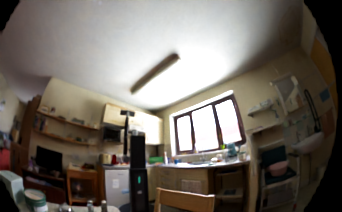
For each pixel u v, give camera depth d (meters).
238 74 1.669
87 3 0.552
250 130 0.893
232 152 1.221
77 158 1.352
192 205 0.392
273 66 1.123
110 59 1.350
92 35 0.937
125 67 1.535
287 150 0.671
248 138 0.878
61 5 0.413
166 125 2.822
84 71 1.470
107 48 1.169
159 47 1.249
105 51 1.206
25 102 1.998
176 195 0.489
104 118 1.787
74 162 1.297
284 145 0.732
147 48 1.254
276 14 0.423
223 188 1.171
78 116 1.665
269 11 0.454
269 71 1.198
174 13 0.827
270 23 0.595
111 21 0.839
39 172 0.583
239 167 1.140
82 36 0.903
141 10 0.780
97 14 0.713
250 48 1.092
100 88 1.971
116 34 1.007
